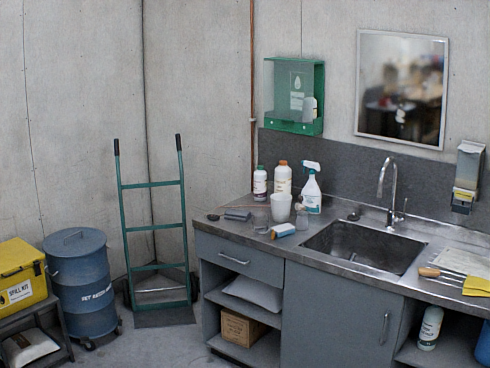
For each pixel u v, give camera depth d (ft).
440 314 6.085
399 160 7.279
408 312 6.224
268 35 8.169
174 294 11.120
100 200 10.166
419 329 6.823
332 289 6.542
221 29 8.760
